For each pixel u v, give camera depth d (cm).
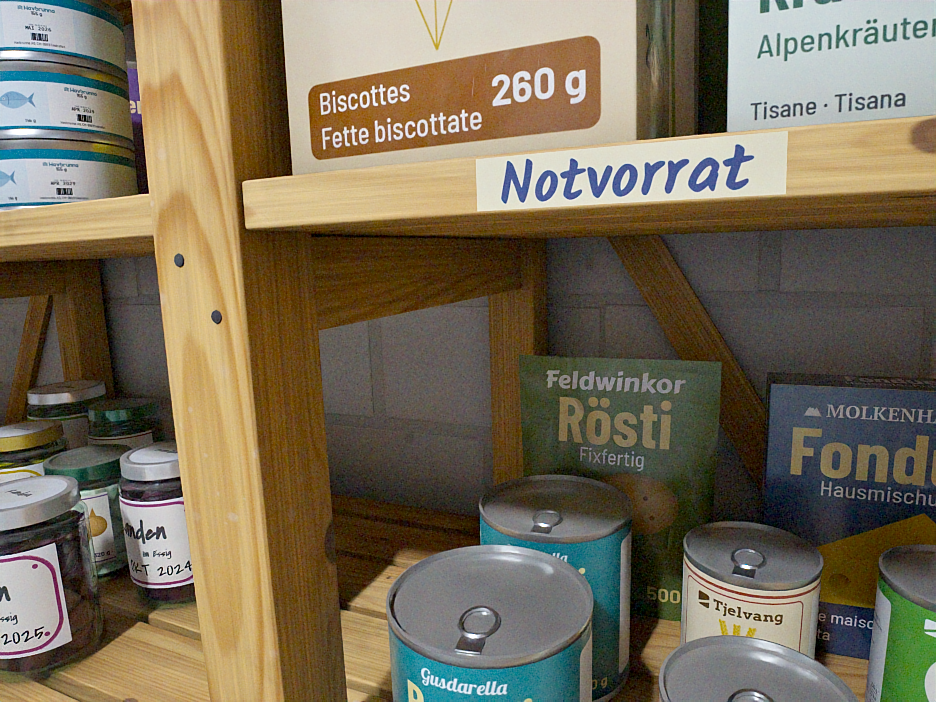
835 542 39.8
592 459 46.0
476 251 45.2
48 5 30.9
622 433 45.4
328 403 73.1
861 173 14.5
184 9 21.4
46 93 31.4
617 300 57.7
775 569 32.5
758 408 53.1
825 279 50.4
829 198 15.3
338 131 22.0
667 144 16.1
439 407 67.1
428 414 67.8
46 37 31.0
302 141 22.7
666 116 23.3
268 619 24.6
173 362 24.4
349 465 73.4
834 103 16.3
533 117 18.9
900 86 15.6
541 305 57.2
